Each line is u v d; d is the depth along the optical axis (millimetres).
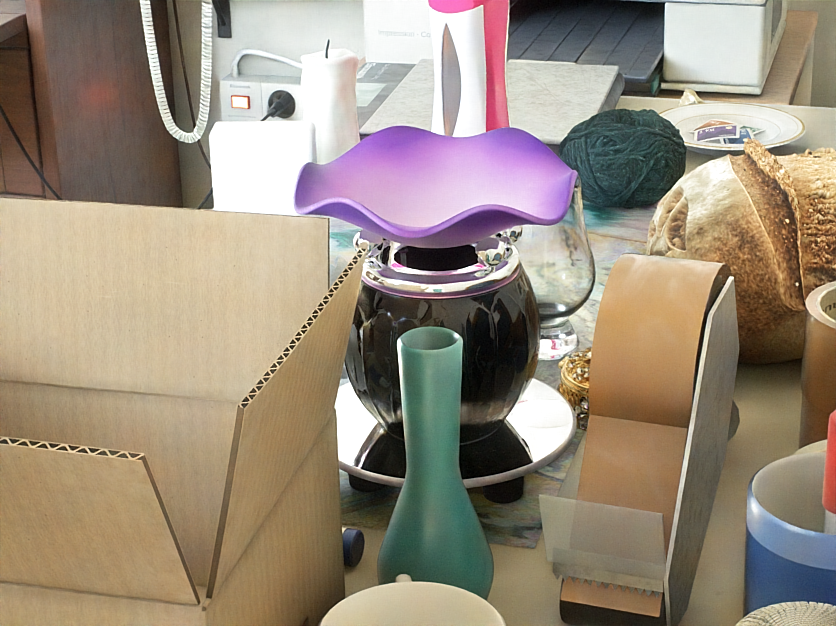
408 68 1699
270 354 828
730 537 926
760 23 1784
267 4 2400
